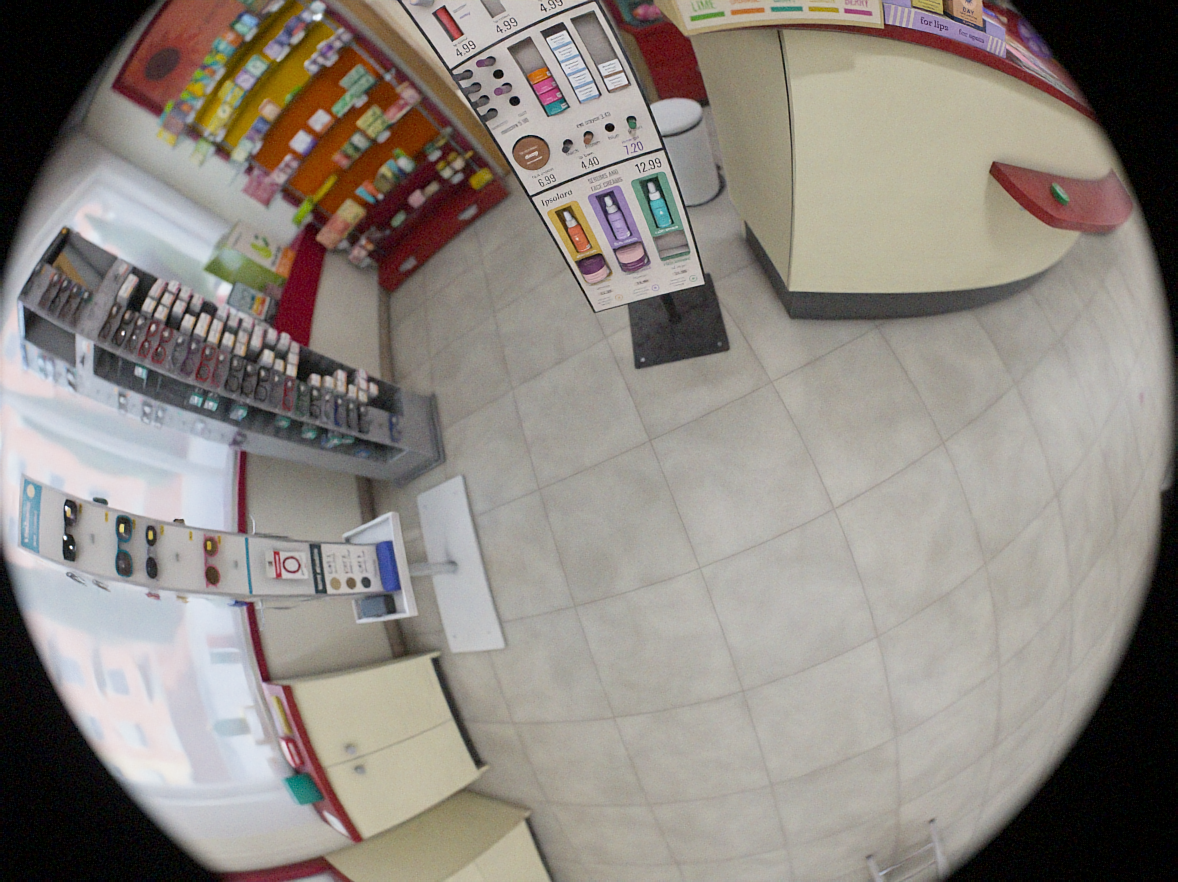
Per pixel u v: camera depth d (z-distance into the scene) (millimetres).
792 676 775
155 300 508
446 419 1630
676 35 1077
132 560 292
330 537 1391
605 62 410
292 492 1315
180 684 383
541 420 1398
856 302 887
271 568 614
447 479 1529
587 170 565
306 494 1383
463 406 1603
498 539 1335
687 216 619
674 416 1178
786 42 278
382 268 2149
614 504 1183
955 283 636
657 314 1302
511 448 1423
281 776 460
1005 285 595
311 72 873
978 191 338
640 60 1284
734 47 411
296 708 614
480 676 1195
